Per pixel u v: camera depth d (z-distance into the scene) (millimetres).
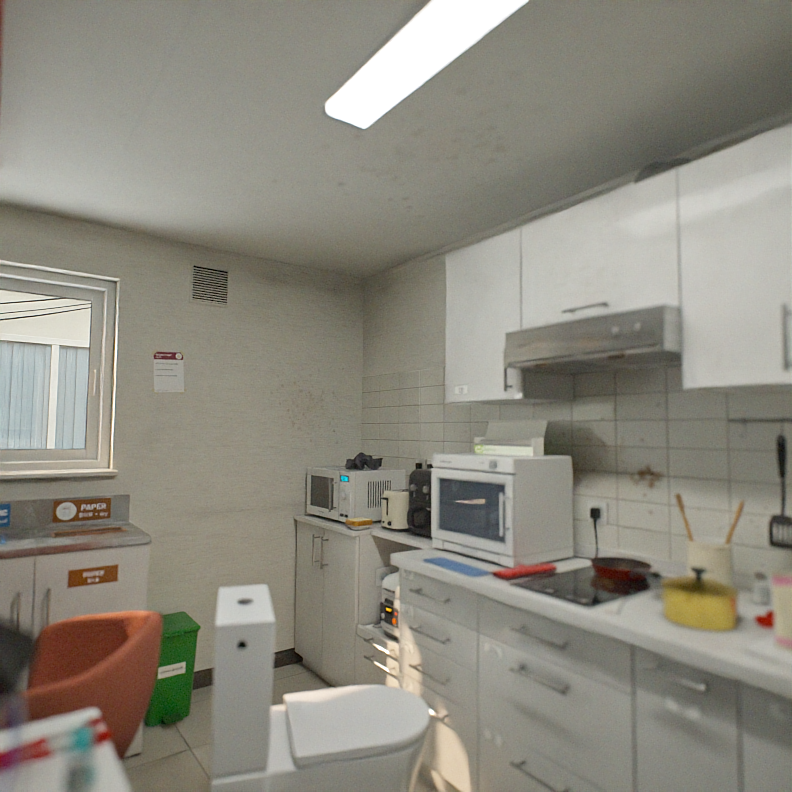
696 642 1305
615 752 1455
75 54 1486
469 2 1234
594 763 1502
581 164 2068
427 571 2036
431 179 2202
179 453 2903
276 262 3273
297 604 3194
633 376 2083
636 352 1653
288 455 3269
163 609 2821
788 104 1682
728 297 1516
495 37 1408
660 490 1981
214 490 3002
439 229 2743
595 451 2199
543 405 2415
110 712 1406
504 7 1248
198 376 2980
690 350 1592
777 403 1699
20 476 2450
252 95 1661
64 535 2316
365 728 1654
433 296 3057
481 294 2285
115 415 2732
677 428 1942
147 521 2796
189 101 1694
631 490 2069
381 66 1453
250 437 3136
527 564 2013
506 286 2175
